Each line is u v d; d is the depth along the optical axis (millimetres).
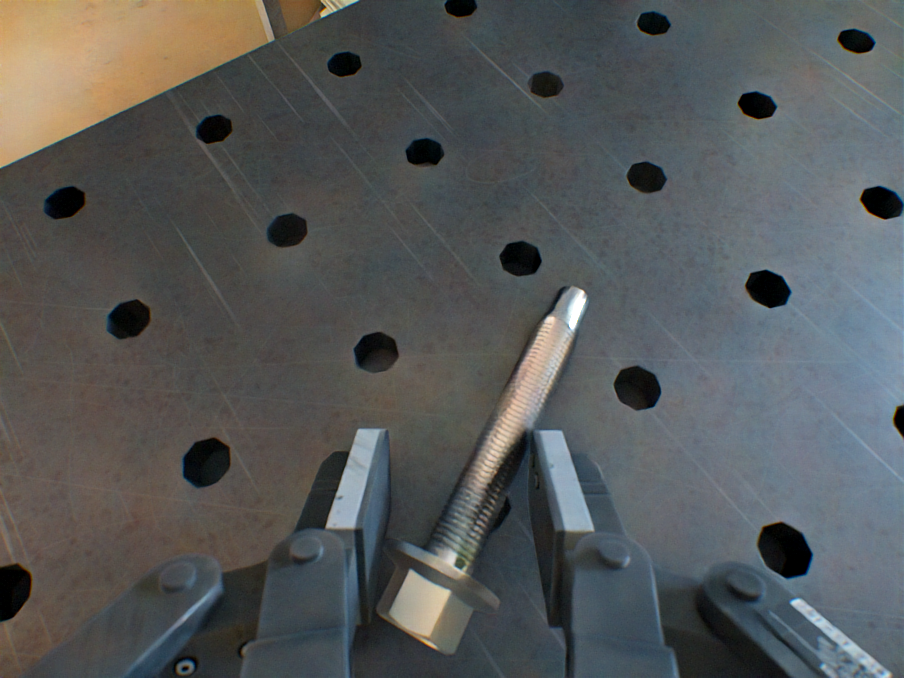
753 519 141
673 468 146
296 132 194
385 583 136
